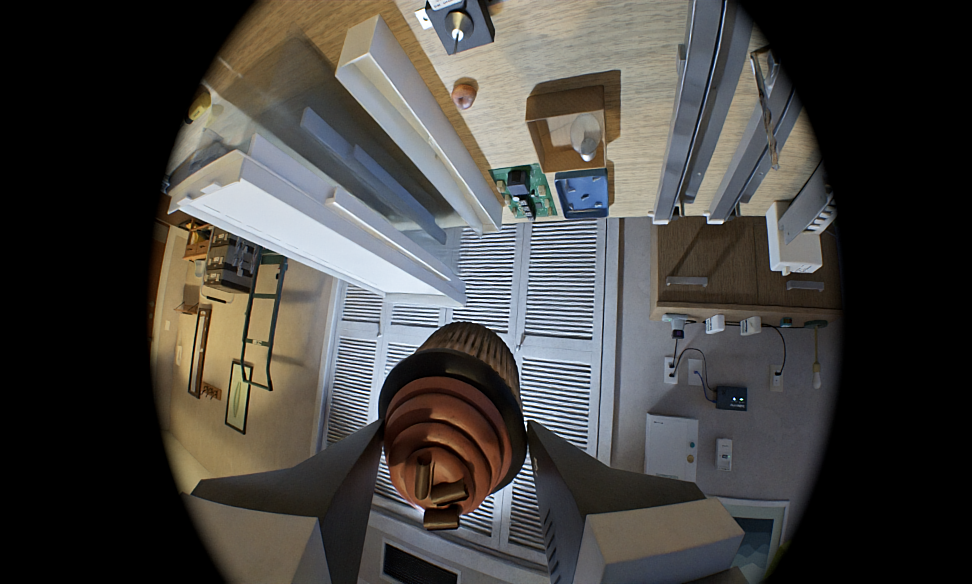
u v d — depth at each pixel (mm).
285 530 57
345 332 2540
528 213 710
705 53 286
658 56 339
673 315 1467
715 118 400
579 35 334
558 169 523
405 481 108
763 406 1421
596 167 499
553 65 378
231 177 295
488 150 553
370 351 2413
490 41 326
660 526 65
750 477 1390
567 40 343
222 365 3164
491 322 2078
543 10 313
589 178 586
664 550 60
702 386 1547
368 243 475
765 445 1388
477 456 107
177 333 3839
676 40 315
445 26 310
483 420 110
